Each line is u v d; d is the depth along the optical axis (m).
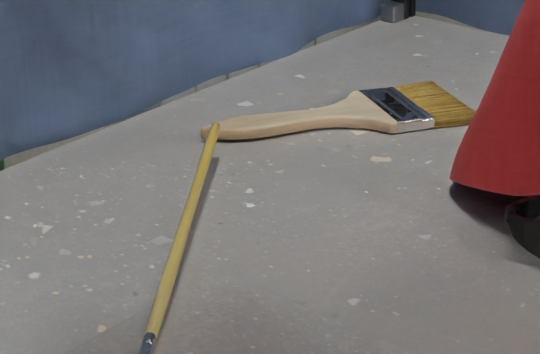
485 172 0.703
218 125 0.801
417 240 0.701
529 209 0.667
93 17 0.845
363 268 0.669
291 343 0.594
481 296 0.636
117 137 0.862
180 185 0.780
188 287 0.650
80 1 0.832
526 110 0.673
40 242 0.703
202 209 0.745
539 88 0.664
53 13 0.818
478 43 1.073
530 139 0.675
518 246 0.691
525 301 0.630
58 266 0.674
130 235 0.711
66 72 0.841
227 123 0.851
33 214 0.740
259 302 0.634
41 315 0.621
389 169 0.801
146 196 0.764
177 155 0.828
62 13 0.823
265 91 0.953
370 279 0.656
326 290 0.645
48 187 0.779
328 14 1.098
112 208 0.747
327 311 0.624
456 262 0.674
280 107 0.917
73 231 0.716
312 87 0.961
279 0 1.011
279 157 0.823
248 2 0.988
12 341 0.596
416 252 0.686
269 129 0.849
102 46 0.860
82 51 0.847
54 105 0.843
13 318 0.618
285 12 1.021
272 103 0.926
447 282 0.652
